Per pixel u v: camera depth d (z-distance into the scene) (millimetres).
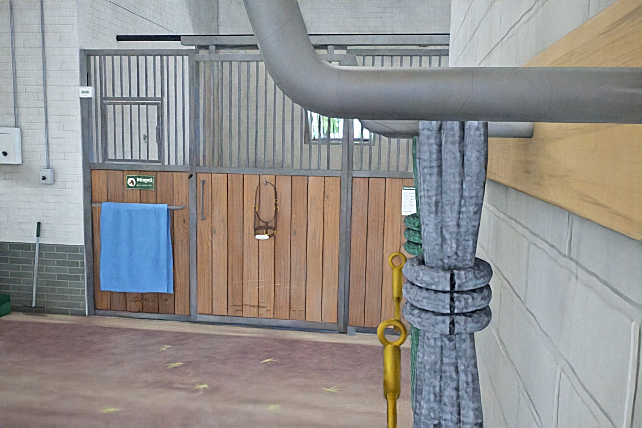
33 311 5111
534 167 355
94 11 4987
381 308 4705
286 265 4702
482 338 700
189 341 4461
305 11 8005
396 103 128
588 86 122
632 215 201
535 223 444
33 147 4921
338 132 8077
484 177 342
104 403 3389
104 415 3243
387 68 131
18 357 4066
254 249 4724
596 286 301
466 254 358
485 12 792
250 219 4698
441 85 126
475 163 338
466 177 342
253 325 4871
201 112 7678
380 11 7863
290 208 4639
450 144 344
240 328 4795
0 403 3362
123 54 4745
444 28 7772
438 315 361
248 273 4757
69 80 4802
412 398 644
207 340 4492
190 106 4646
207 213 4744
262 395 3541
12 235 5049
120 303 5026
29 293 5095
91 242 4978
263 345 4408
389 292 4677
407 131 374
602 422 284
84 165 4901
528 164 373
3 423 3129
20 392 3511
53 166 4916
